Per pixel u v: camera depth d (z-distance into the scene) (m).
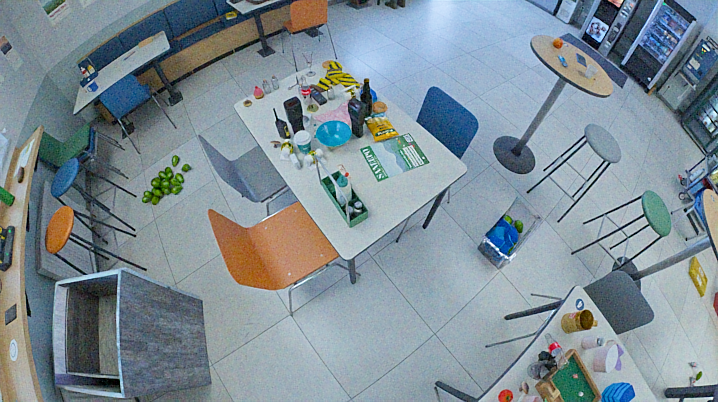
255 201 1.486
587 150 2.321
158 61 2.408
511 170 2.153
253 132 1.372
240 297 1.681
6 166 0.902
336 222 1.130
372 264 1.799
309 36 3.182
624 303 0.955
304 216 1.465
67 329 0.844
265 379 1.440
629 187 2.112
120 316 0.855
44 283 1.007
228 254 1.034
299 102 1.184
